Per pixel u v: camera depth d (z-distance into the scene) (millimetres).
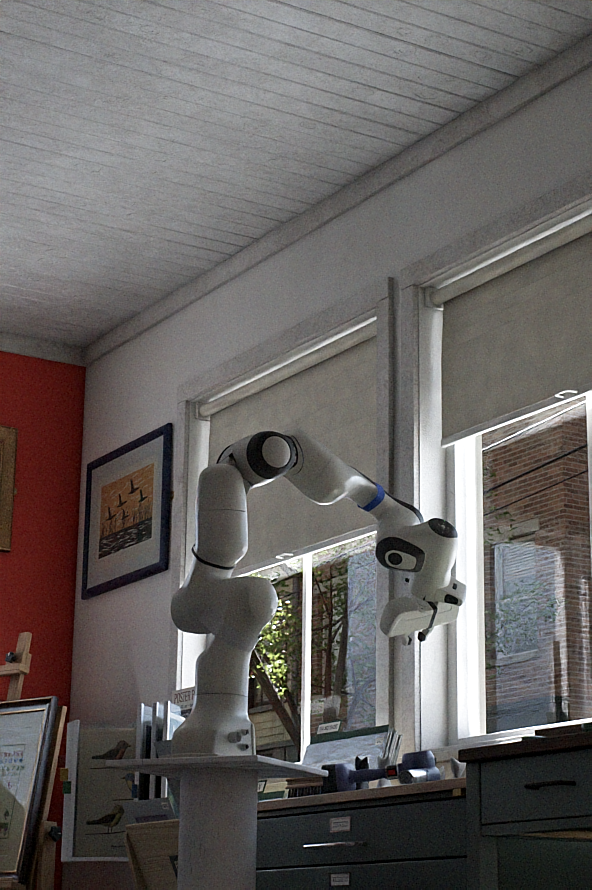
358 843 3824
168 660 6341
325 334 5780
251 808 3714
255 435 3905
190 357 6558
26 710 6344
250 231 6143
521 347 4975
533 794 3273
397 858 3732
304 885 4014
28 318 7020
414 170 5465
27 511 7068
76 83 5110
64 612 7053
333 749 5018
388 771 3991
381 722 5140
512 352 5006
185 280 6595
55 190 5840
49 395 7231
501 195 5068
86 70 5032
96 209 5977
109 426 7063
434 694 5053
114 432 7015
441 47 4883
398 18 4733
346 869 3884
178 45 4890
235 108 5246
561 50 4889
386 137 5418
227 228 6120
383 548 4062
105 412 7115
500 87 5100
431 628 4217
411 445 5226
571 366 4776
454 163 5293
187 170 5673
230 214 6001
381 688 5166
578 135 4811
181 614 3866
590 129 4771
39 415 7188
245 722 3758
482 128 5181
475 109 5211
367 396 5616
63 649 7015
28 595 6990
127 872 6359
